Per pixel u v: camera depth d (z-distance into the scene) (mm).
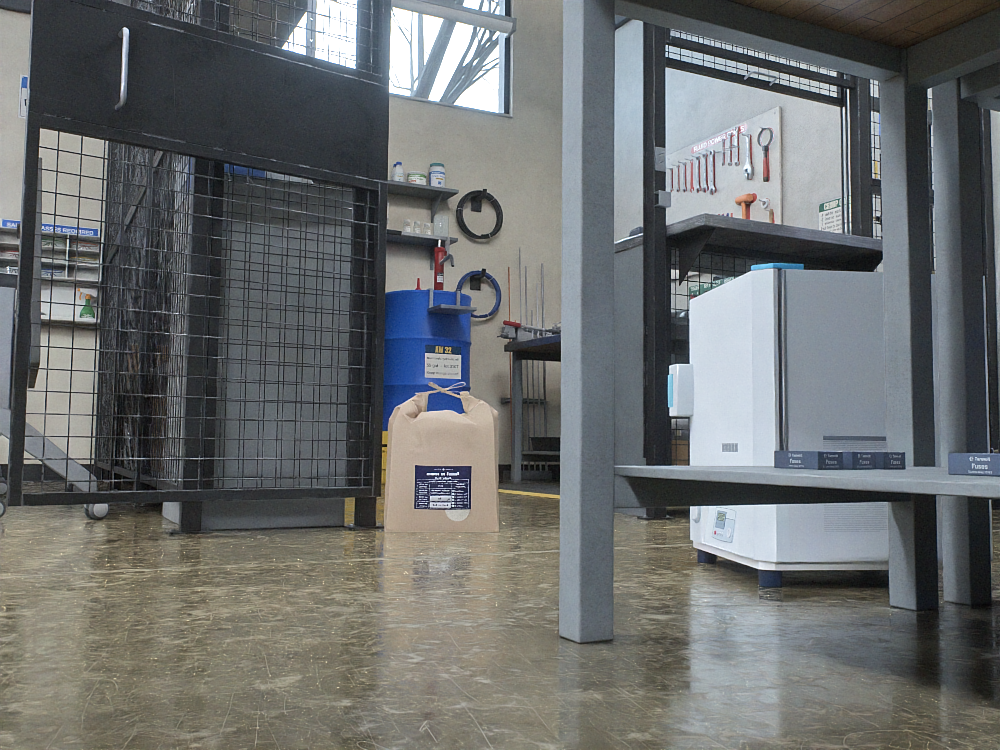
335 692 903
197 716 819
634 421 3303
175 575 1679
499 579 1675
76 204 5530
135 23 2302
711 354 1862
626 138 6432
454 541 2323
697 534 1924
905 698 905
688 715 839
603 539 1161
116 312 4509
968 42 1365
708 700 890
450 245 6594
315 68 2586
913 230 1444
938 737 784
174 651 1072
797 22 1369
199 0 2547
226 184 2624
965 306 1486
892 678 984
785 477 932
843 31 1407
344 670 991
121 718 811
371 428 2645
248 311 2556
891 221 1468
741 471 1002
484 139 6767
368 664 1019
